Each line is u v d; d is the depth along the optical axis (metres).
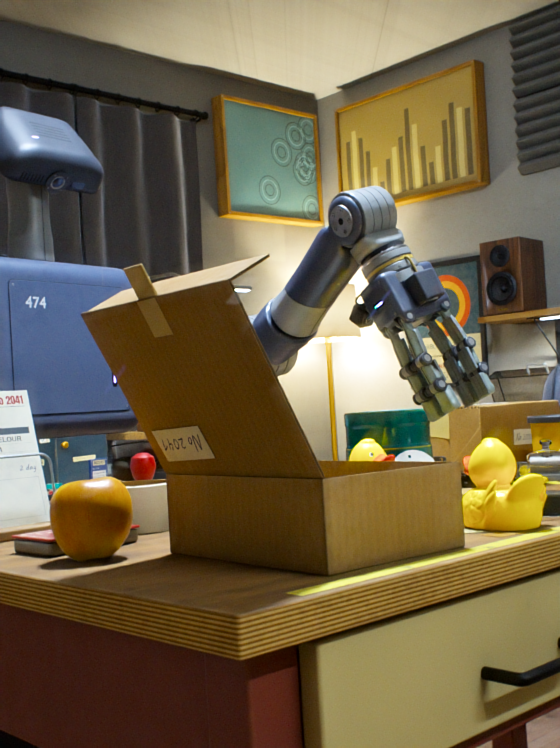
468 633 0.718
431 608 0.692
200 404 0.716
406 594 0.653
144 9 3.429
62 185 1.456
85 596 0.673
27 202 1.465
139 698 0.699
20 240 1.460
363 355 4.392
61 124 1.499
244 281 4.182
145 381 0.755
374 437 1.162
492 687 0.735
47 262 1.425
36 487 1.017
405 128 4.087
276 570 0.697
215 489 0.756
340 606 0.609
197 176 3.974
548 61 3.628
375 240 1.115
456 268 3.984
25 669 0.827
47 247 1.477
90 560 0.799
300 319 1.260
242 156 4.130
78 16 3.455
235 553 0.738
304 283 1.219
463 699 0.710
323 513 0.659
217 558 0.757
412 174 4.070
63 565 0.780
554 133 3.596
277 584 0.642
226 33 3.691
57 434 1.419
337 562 0.664
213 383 0.689
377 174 4.211
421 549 0.720
